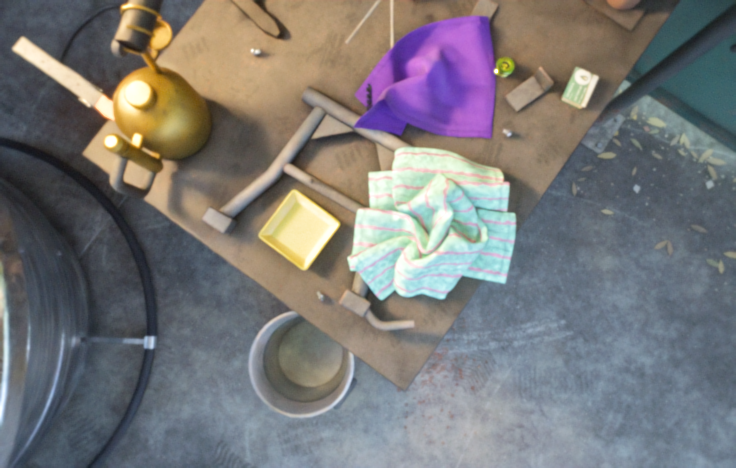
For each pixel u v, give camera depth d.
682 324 1.463
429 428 1.435
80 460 1.428
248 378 1.450
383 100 0.743
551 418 1.437
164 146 0.687
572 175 1.508
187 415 1.440
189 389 1.447
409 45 0.769
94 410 1.441
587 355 1.455
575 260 1.482
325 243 0.726
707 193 1.502
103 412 1.441
